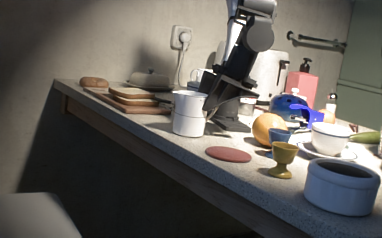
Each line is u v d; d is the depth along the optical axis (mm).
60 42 1477
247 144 1018
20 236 1057
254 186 753
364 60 2203
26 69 1434
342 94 2300
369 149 1161
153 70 1559
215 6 1795
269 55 1570
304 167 904
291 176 818
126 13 1586
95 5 1515
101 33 1551
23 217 1153
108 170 1690
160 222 1889
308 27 2126
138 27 1625
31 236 1066
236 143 1012
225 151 909
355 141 1234
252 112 1374
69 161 1592
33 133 1495
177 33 1696
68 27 1480
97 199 1692
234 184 791
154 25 1660
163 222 1898
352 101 2253
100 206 1706
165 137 969
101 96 1252
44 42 1447
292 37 2047
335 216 668
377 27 2148
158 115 1174
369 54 2181
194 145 942
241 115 1353
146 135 1024
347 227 633
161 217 1886
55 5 1439
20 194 1285
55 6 1440
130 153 1728
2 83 1401
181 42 1723
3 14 1356
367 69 2189
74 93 1352
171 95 1512
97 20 1532
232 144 998
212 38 1823
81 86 1417
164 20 1679
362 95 2208
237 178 786
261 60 1572
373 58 2164
